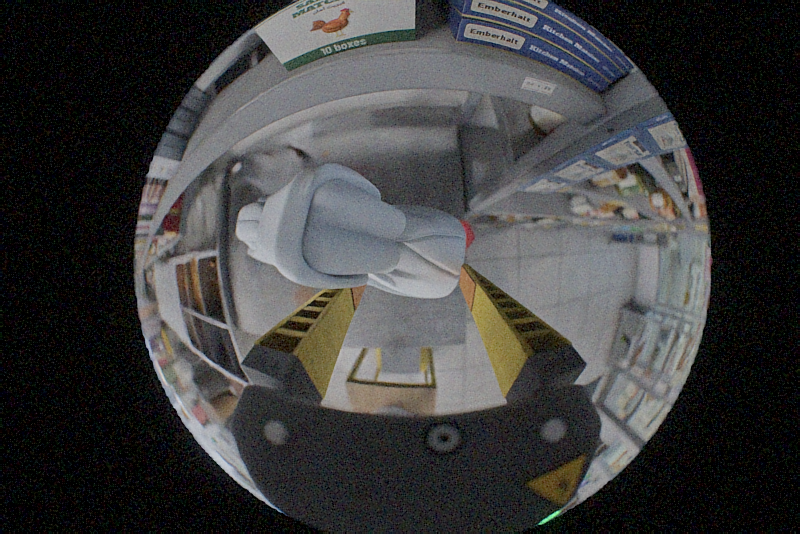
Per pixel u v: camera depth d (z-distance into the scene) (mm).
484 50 51
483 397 1468
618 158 80
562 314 1428
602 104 54
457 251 143
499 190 308
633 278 1456
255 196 465
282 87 53
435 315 512
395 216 106
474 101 373
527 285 1392
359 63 56
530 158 195
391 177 481
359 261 89
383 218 99
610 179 192
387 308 507
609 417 1131
